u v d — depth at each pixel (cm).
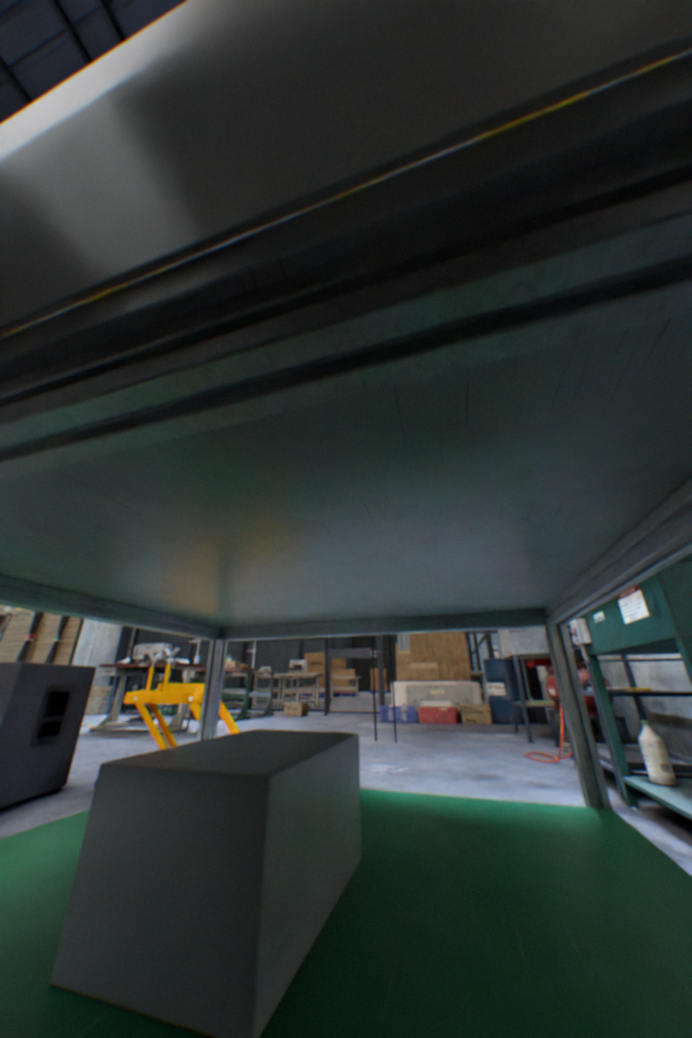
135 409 21.4
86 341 22.4
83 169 34.0
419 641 609.8
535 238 14.3
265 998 30.9
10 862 59.1
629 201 13.5
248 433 30.6
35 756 168.9
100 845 38.6
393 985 34.7
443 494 40.6
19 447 26.4
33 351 23.1
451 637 598.1
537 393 26.5
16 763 159.5
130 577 71.5
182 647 929.0
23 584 73.3
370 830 71.5
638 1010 32.0
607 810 82.2
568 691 94.3
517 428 30.1
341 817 53.2
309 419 29.0
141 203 25.4
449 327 17.7
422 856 60.6
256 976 30.3
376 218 16.6
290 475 36.8
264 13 35.3
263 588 80.1
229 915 32.5
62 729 184.4
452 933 41.9
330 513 45.0
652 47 14.1
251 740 58.8
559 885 51.8
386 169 17.3
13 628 358.6
